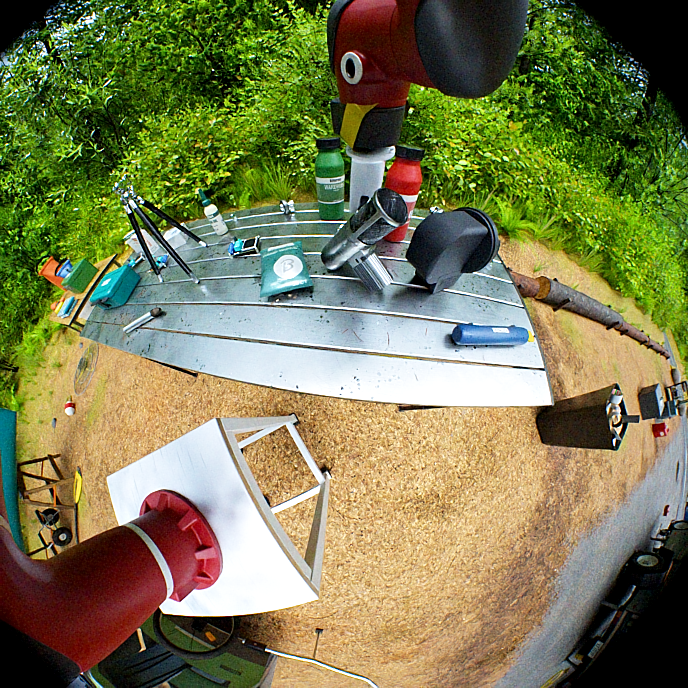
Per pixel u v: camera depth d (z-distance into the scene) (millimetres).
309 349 264
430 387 221
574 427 388
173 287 375
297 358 260
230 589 126
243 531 179
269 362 261
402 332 260
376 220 172
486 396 201
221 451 236
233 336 289
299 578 141
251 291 328
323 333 273
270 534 177
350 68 78
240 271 359
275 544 169
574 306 812
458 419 789
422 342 250
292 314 294
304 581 139
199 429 253
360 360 249
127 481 207
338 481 743
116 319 369
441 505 610
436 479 678
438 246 181
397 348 250
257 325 292
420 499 647
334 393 233
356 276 317
